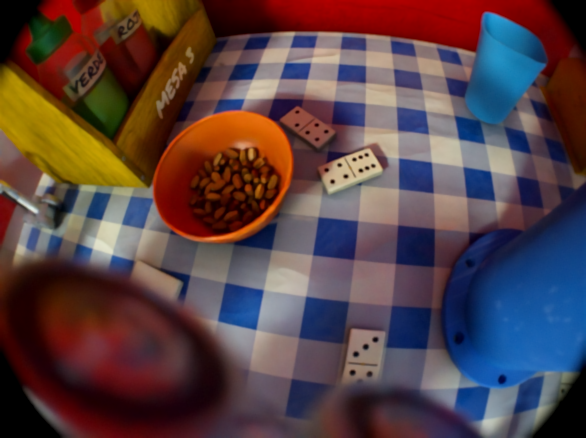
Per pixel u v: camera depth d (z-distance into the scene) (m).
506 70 0.173
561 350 0.071
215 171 0.233
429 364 0.167
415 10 0.280
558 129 0.230
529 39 0.169
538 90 0.256
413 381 0.164
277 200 0.183
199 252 0.223
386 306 0.190
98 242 0.239
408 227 0.211
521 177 0.214
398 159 0.236
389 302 0.191
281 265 0.211
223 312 0.201
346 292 0.198
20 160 0.466
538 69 0.151
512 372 0.142
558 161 0.214
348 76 0.284
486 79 0.196
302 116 0.255
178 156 0.225
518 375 0.140
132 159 0.226
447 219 0.209
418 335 0.178
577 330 0.061
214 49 0.338
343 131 0.254
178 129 0.282
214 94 0.296
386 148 0.242
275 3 0.311
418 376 0.165
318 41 0.317
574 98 0.195
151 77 0.234
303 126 0.250
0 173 0.405
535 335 0.090
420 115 0.253
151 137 0.249
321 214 0.224
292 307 0.198
